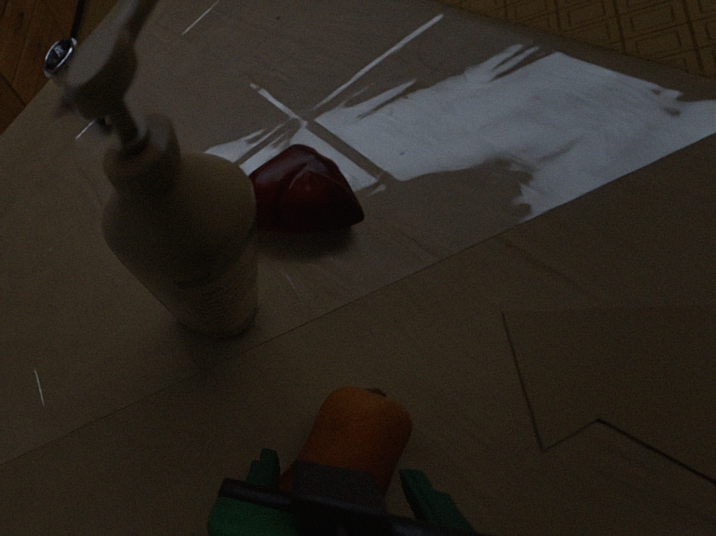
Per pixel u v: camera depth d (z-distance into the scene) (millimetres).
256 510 144
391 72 275
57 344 424
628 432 163
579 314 182
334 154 284
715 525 145
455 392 203
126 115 104
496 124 226
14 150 647
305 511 121
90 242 440
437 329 215
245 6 392
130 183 119
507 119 223
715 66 578
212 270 145
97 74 85
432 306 220
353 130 280
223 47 395
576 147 201
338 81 300
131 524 301
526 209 205
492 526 180
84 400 373
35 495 377
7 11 1436
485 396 195
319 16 330
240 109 355
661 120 184
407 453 208
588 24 689
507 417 188
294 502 124
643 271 174
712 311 158
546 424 178
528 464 179
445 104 247
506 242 207
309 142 300
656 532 152
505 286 202
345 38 307
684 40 607
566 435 173
